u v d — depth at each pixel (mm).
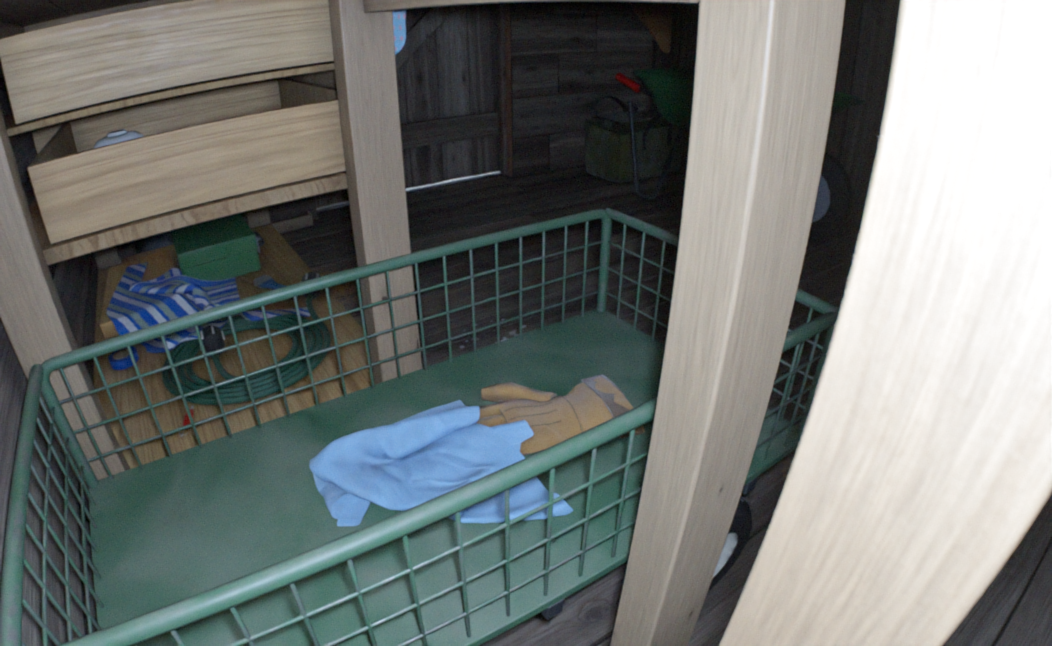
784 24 237
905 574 134
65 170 605
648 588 460
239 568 573
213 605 333
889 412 129
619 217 908
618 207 2391
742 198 282
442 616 529
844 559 152
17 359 674
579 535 610
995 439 106
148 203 679
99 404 729
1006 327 99
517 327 1561
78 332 1150
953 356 111
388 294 795
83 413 693
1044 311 91
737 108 266
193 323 657
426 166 2630
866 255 124
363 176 770
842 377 139
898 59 102
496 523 628
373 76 713
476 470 661
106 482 677
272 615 526
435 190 2647
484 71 2558
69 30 538
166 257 1506
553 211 2352
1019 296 95
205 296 1282
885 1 1786
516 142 2706
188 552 588
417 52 2357
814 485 156
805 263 1905
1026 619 717
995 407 105
